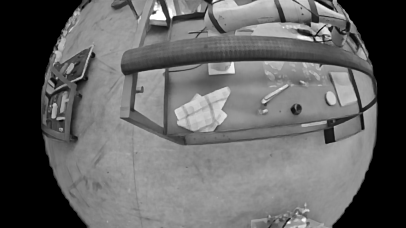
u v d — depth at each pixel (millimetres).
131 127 1278
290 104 638
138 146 1229
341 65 316
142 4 1802
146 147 1225
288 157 1154
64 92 1197
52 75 1123
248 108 641
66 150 1222
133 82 368
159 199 1100
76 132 1283
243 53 307
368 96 1257
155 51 310
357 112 605
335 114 613
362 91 1284
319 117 614
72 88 1191
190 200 1095
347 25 204
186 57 310
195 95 664
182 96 667
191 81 685
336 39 384
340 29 315
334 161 1099
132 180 1146
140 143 1236
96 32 1725
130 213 1052
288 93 653
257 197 1078
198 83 680
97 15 1922
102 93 1392
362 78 1341
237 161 1171
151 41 1538
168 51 308
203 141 1027
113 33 1652
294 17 301
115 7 1773
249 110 638
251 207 1056
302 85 661
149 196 1107
